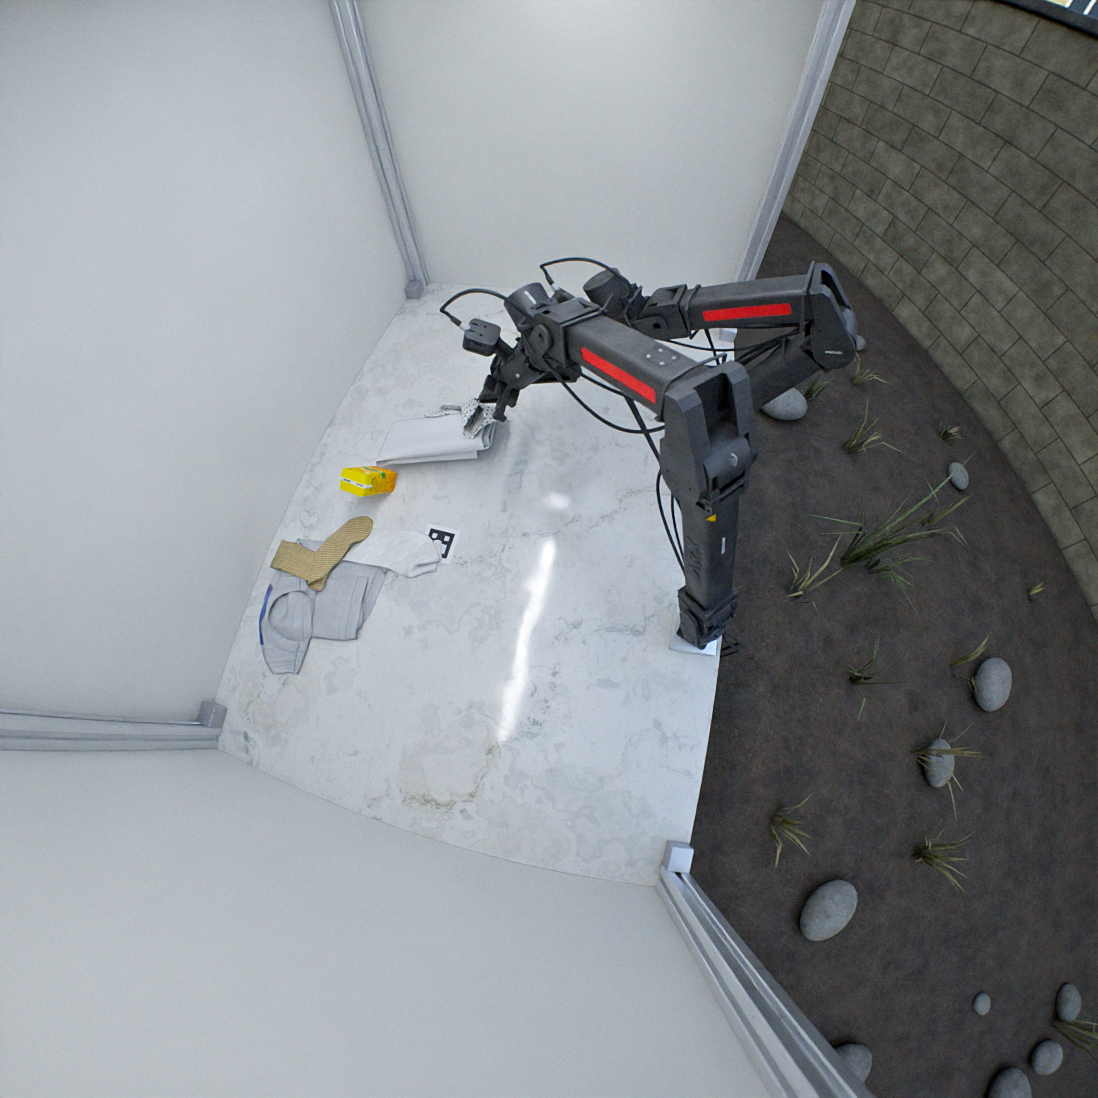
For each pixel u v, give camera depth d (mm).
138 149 276
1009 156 1174
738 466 387
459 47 499
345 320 813
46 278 243
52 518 317
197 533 560
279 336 641
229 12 273
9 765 223
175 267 397
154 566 482
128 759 386
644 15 421
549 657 681
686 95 534
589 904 450
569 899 457
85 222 259
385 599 713
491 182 765
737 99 518
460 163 727
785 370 553
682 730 636
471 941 315
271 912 255
